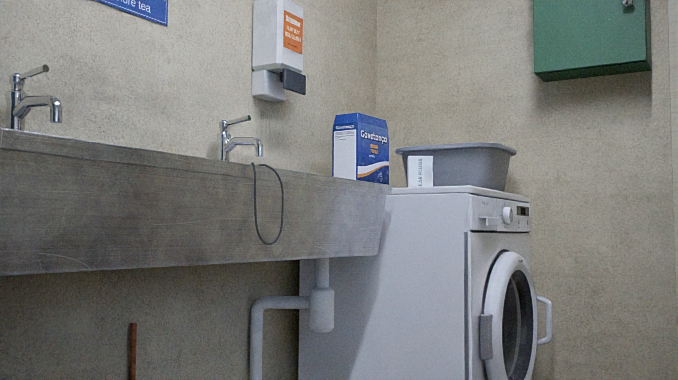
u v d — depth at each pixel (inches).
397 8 103.80
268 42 75.88
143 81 63.12
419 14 101.78
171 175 44.34
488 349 70.13
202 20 70.48
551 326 83.93
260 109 78.73
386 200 74.99
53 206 36.86
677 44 83.16
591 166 87.49
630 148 85.19
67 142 37.12
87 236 38.95
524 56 93.01
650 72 84.55
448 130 98.14
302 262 80.28
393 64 103.54
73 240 38.14
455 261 70.34
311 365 78.70
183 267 66.95
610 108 86.74
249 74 77.12
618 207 85.47
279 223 55.26
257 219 52.68
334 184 61.89
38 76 53.53
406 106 101.92
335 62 94.11
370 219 68.99
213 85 71.68
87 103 57.54
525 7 93.38
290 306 72.07
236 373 73.52
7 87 51.20
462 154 81.50
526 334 83.51
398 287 73.55
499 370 71.47
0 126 50.61
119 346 59.72
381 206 70.90
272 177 53.58
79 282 56.28
